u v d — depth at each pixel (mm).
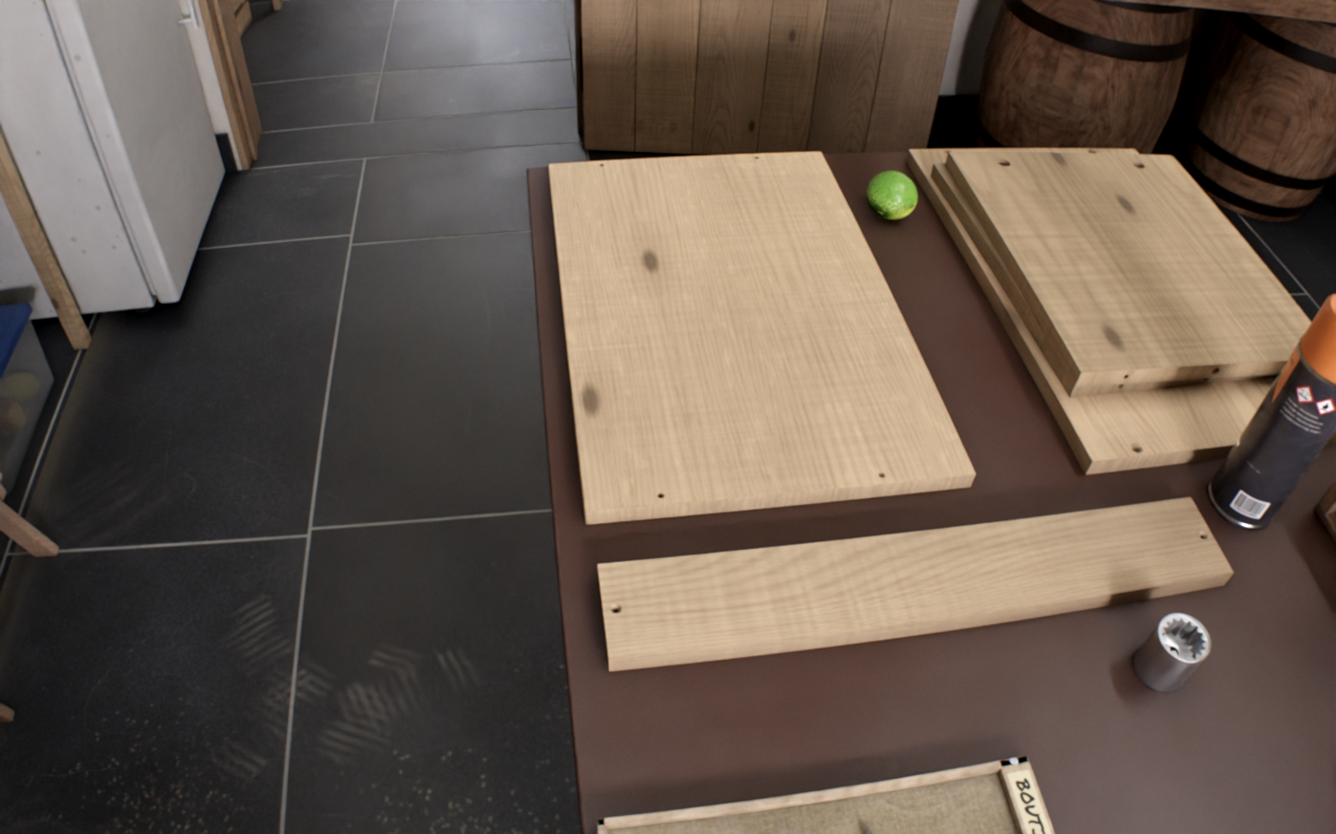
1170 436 801
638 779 606
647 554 731
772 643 661
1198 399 834
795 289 928
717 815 582
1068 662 666
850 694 650
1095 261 917
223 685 1443
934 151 1120
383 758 1373
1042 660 667
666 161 1085
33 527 1563
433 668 1483
